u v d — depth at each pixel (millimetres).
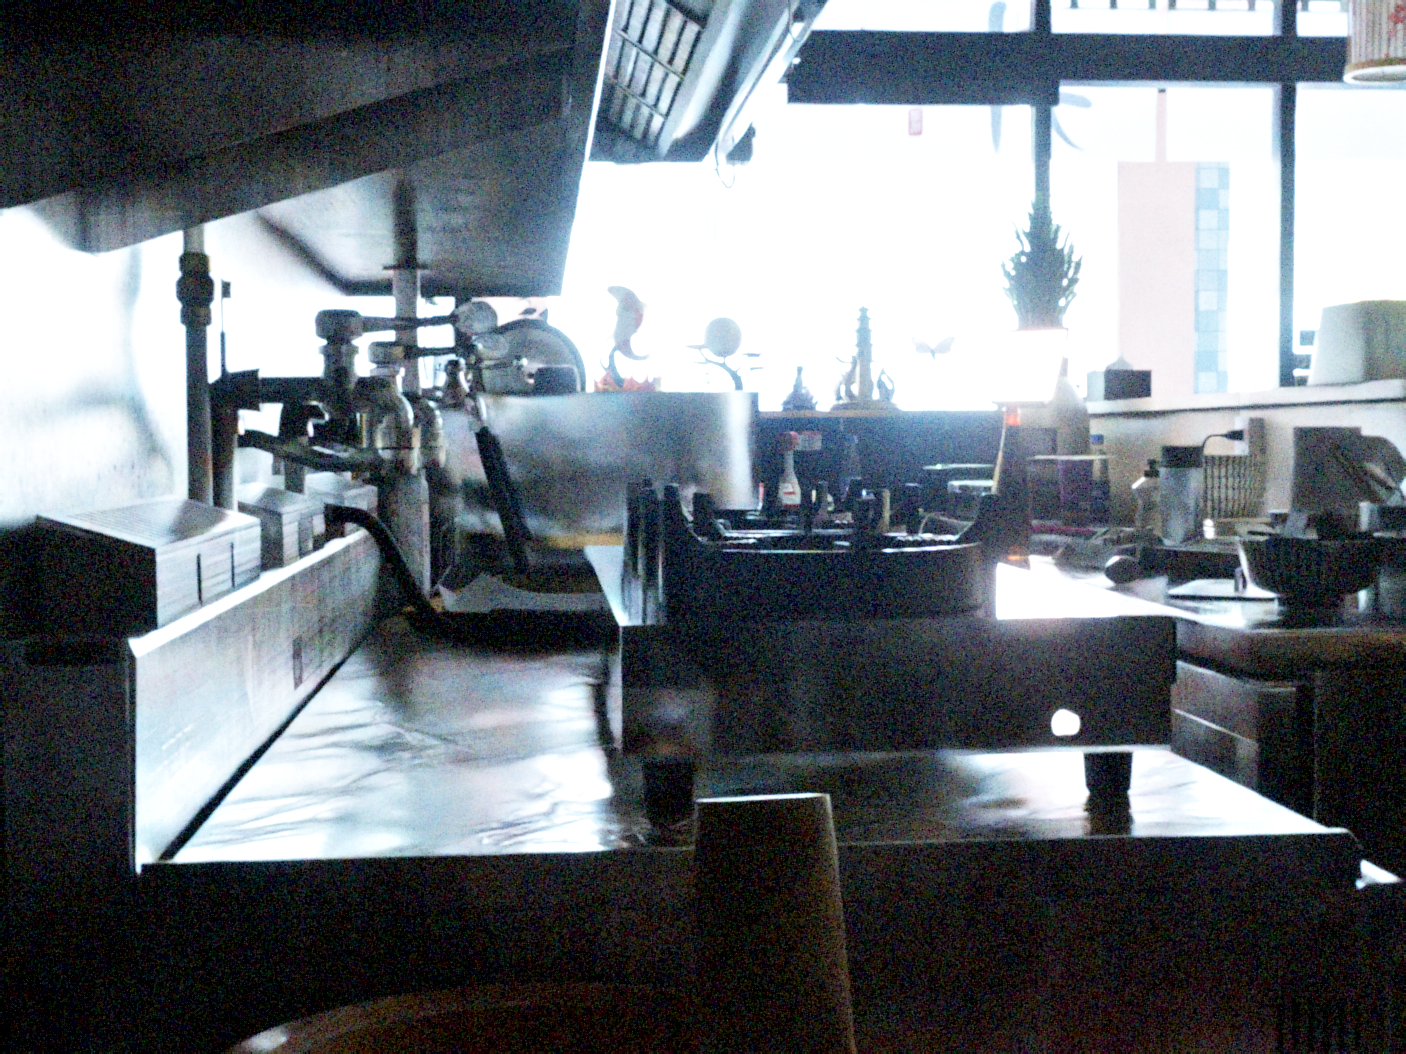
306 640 1540
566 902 903
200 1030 890
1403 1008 2108
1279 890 933
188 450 1257
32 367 946
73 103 862
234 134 869
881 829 1000
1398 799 2095
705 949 223
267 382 1289
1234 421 4087
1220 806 1053
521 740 1312
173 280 1318
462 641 1898
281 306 1881
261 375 1295
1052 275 5822
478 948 898
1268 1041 938
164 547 930
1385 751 2091
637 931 904
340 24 871
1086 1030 929
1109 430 4980
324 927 890
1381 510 2393
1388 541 2196
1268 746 2081
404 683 1632
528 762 1221
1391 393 3250
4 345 897
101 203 1059
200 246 1250
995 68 6014
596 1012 762
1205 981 934
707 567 1091
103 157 864
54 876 880
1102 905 925
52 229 988
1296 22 6131
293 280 1977
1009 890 922
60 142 862
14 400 913
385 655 1851
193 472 1256
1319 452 3047
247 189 1066
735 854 221
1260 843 933
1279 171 6157
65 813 879
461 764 1216
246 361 1649
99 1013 883
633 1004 760
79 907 882
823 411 5771
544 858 901
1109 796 1086
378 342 1684
